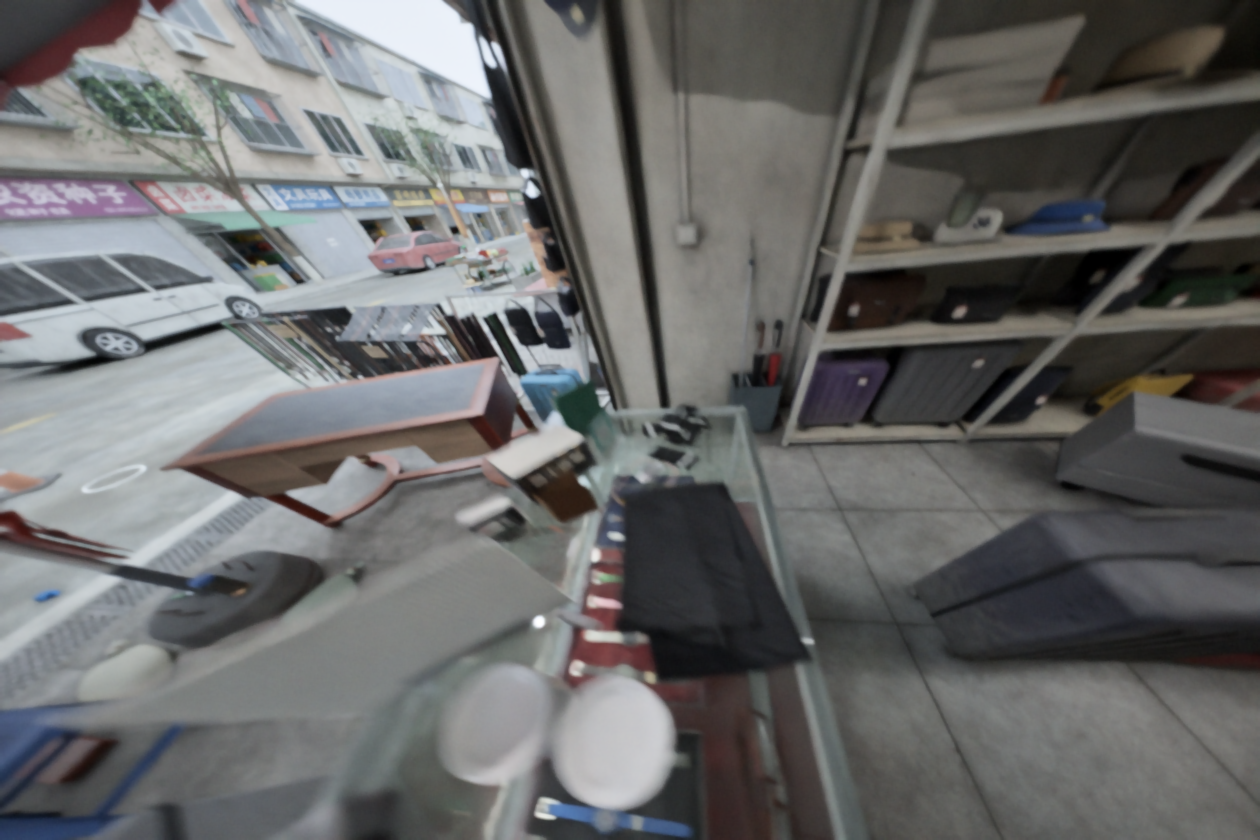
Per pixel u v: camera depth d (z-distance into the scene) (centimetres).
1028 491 156.1
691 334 183.2
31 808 100.7
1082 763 85.7
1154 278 120.0
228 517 202.6
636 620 45.0
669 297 167.0
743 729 34.5
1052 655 88.0
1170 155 113.6
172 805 58.2
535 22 92.5
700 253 149.4
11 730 83.7
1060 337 133.5
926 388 164.5
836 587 129.1
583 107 105.4
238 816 63.4
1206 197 94.8
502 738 30.7
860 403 177.0
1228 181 91.8
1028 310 144.3
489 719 32.0
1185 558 62.2
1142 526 68.5
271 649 24.7
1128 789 81.5
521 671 34.2
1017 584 79.7
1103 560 64.4
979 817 80.5
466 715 32.1
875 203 130.2
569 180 120.9
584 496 57.3
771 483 177.7
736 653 40.7
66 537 106.0
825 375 163.0
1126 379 168.6
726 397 219.5
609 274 147.2
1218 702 92.2
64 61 106.8
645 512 60.1
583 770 28.2
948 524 146.4
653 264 154.7
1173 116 106.4
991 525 143.7
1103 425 144.3
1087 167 117.5
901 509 155.4
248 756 105.4
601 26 95.6
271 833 64.3
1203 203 95.9
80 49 104.7
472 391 157.0
